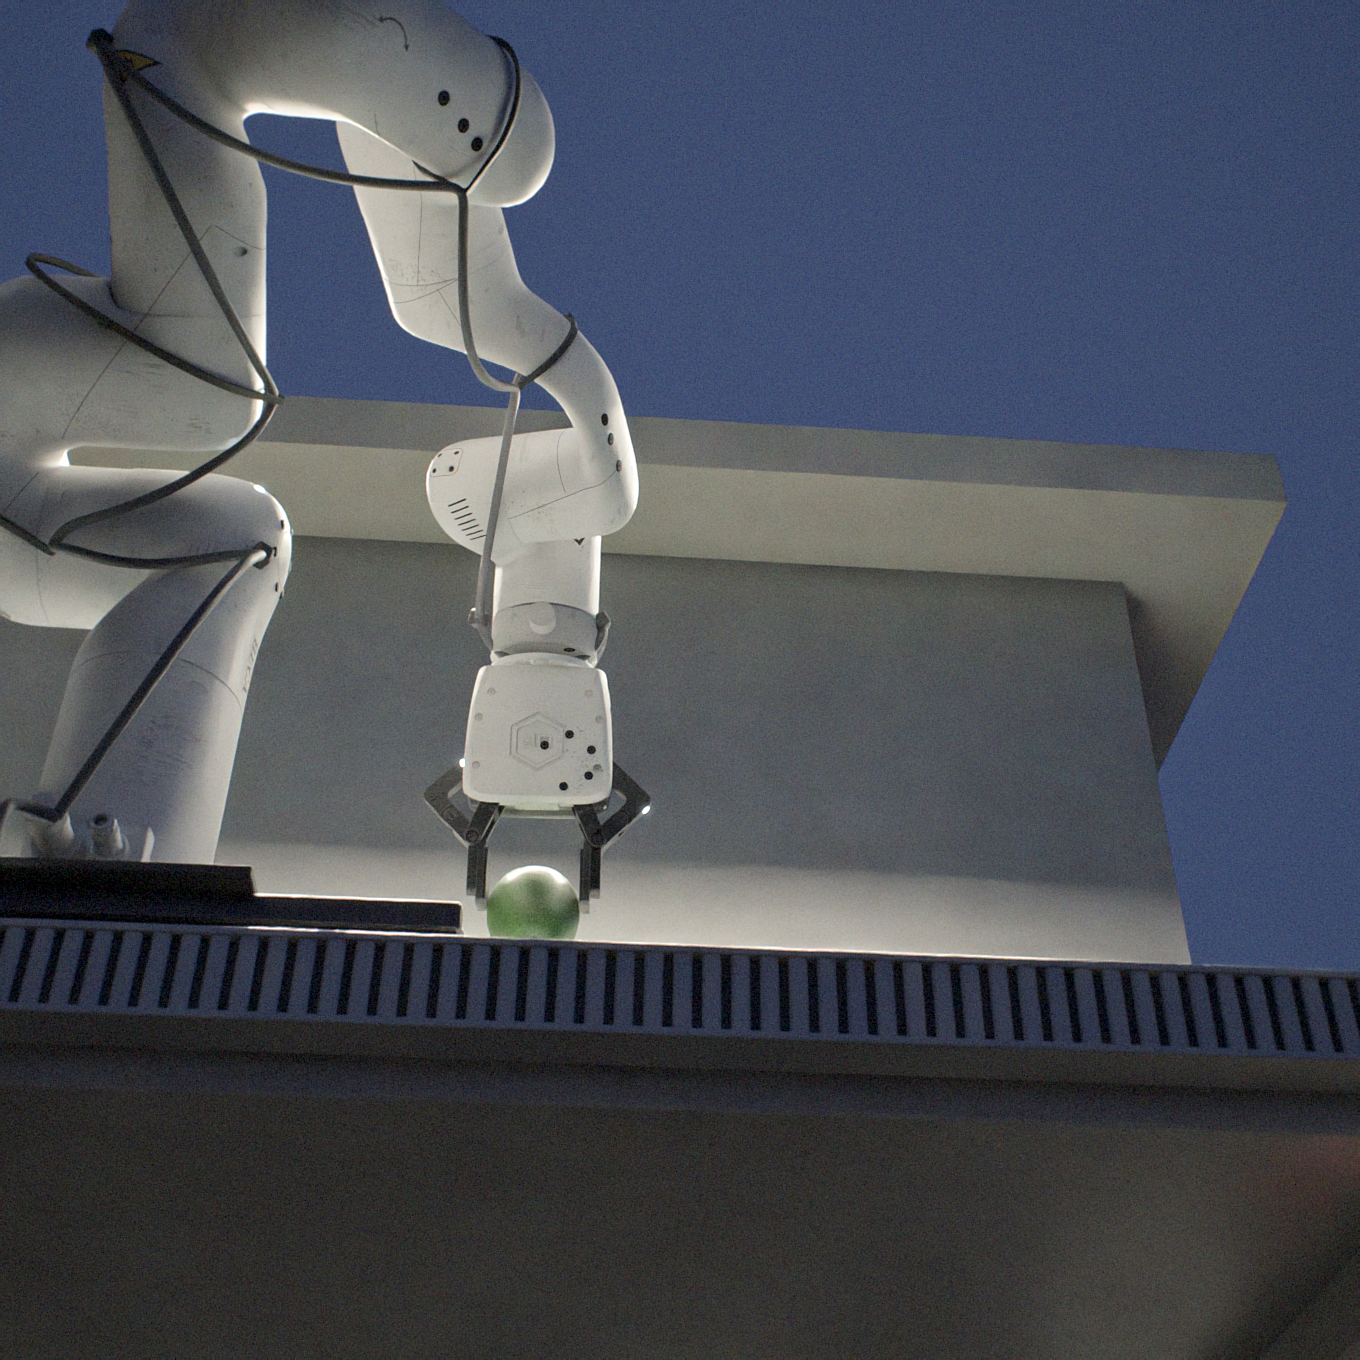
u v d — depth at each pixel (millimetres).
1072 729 2719
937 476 2744
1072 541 2836
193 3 1005
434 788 1261
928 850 2569
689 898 2496
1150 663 3068
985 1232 999
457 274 1135
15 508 1025
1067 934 2500
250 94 1008
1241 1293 1065
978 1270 1044
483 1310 1109
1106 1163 926
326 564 2822
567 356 1178
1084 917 2518
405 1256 1042
